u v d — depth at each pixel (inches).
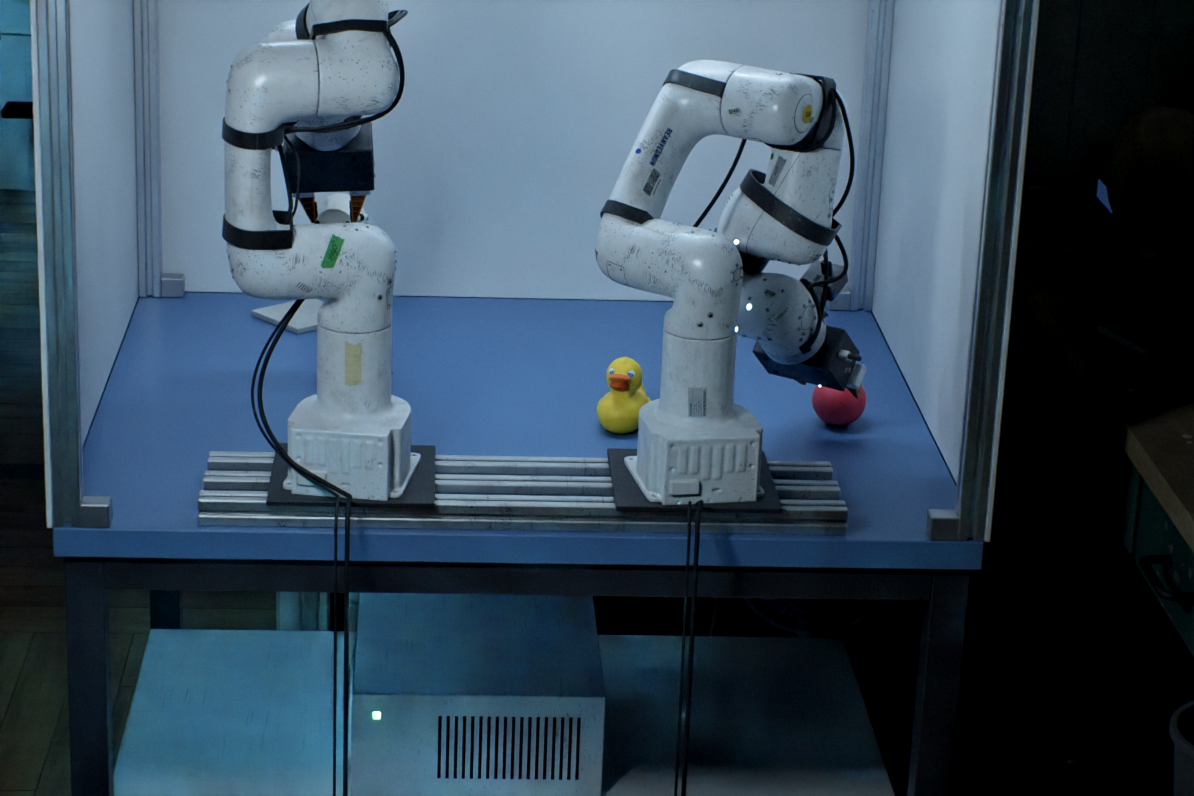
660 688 143.46
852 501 118.40
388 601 139.27
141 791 130.43
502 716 129.50
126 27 135.35
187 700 140.07
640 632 168.19
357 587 114.18
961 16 121.69
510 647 134.41
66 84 106.09
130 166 138.23
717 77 115.36
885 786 133.67
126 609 172.95
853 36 141.39
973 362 111.75
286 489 113.42
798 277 145.62
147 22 138.48
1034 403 165.19
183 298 143.14
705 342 112.84
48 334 109.44
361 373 112.61
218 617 172.27
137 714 138.32
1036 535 168.07
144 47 138.90
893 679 167.06
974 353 111.61
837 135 117.21
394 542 113.15
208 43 139.91
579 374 133.54
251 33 139.84
